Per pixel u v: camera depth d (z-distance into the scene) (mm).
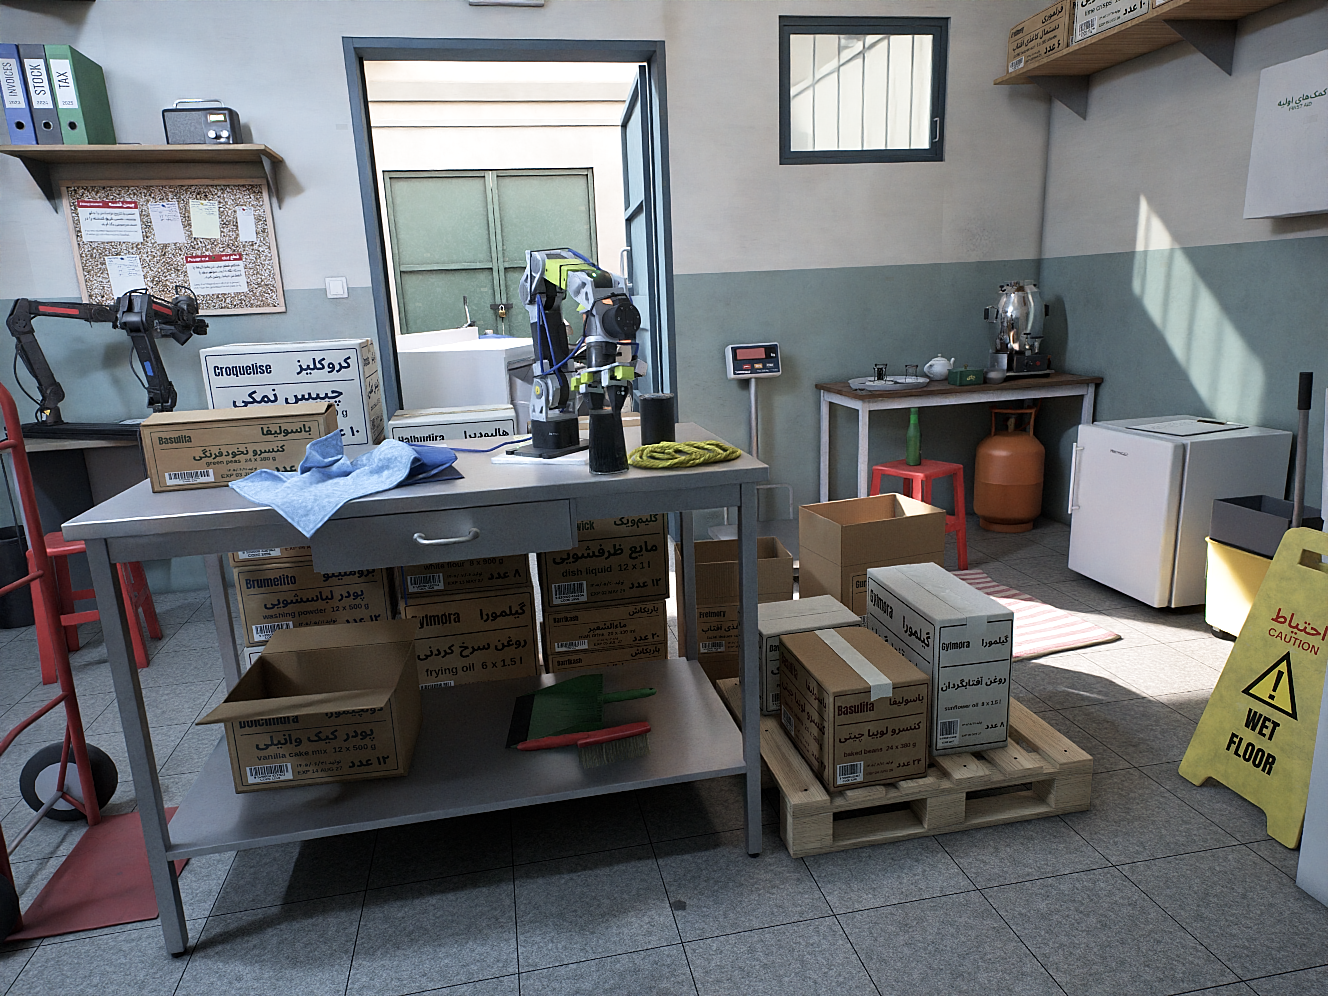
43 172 3234
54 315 3104
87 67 3093
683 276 3824
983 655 1881
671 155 3700
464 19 3433
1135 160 3503
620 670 2220
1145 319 3518
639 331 4951
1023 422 4274
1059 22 3394
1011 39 3713
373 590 2179
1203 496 2876
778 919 1631
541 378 1753
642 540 2295
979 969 1496
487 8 3440
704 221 3788
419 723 1951
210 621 3331
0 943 1631
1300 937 1544
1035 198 4061
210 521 1427
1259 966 1483
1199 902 1635
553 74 9428
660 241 3843
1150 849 1787
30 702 2704
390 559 1506
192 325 3140
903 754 1815
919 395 3623
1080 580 3354
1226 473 2873
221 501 1500
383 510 1477
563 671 2336
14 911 1626
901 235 3975
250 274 3476
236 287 3476
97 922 1703
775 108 3740
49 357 3417
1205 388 3257
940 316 4101
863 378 3977
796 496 4164
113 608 1447
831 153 3855
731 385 3977
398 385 3830
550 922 1649
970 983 1467
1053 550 3732
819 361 4034
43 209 3303
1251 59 2965
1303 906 1617
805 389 4051
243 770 1726
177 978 1560
